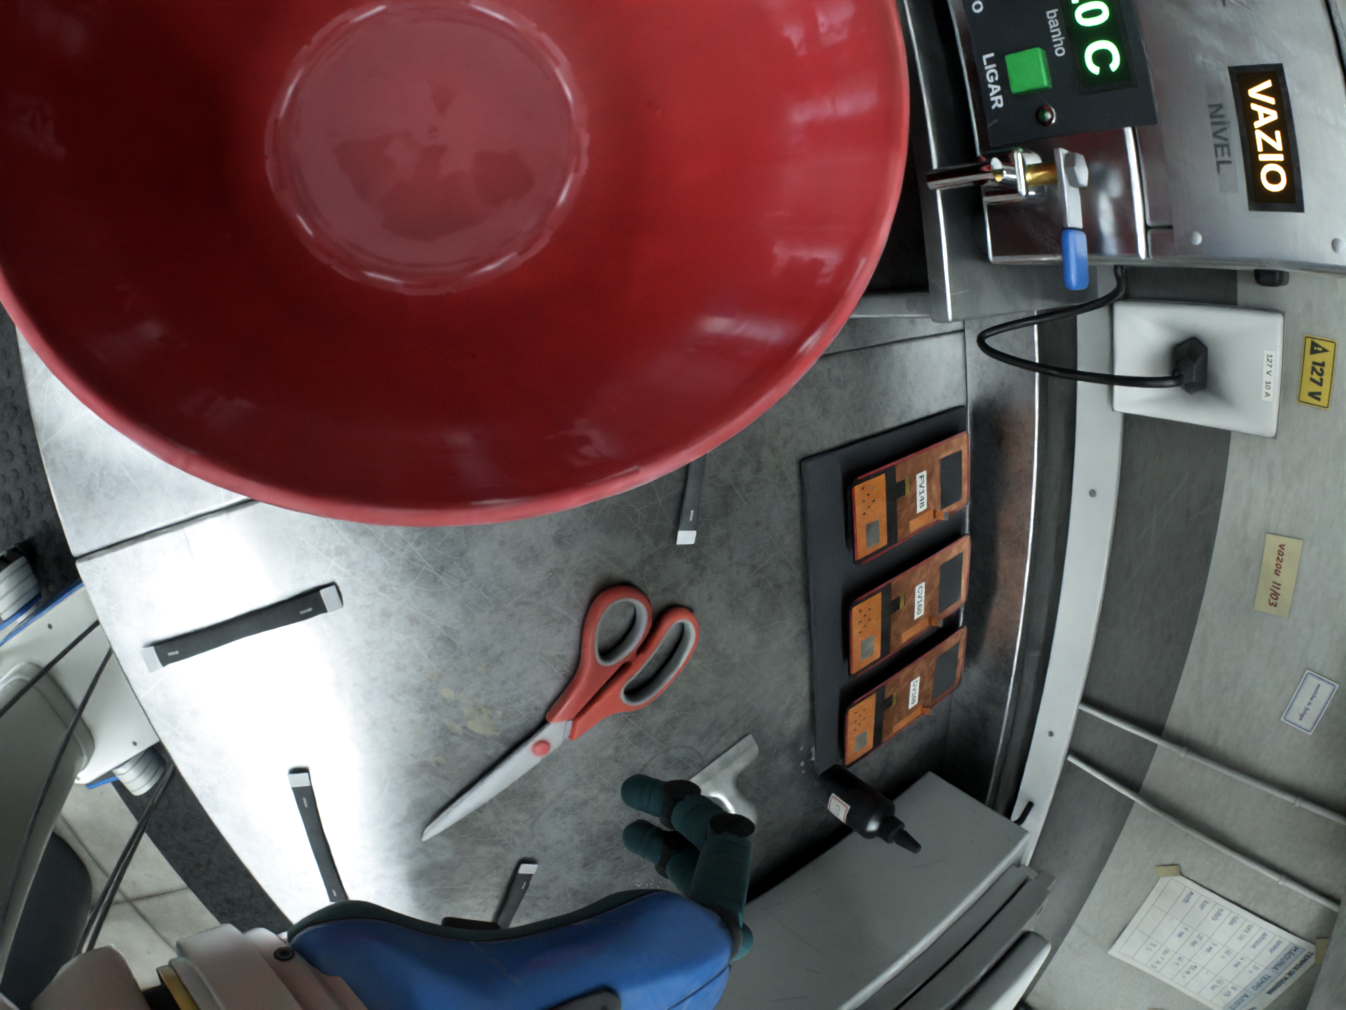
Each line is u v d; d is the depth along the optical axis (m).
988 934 0.363
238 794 0.225
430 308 0.232
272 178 0.187
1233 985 0.269
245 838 0.228
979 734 0.531
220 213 0.162
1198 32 0.114
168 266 0.128
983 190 0.194
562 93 0.247
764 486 0.365
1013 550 0.458
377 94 0.204
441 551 0.269
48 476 0.159
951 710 0.562
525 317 0.237
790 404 0.363
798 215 0.200
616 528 0.317
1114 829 0.420
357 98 0.200
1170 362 0.287
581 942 0.102
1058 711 0.461
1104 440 0.379
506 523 0.284
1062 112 0.174
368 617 0.254
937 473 0.421
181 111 0.133
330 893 0.252
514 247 0.254
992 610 0.491
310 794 0.243
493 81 0.229
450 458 0.149
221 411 0.114
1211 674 0.329
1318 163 0.097
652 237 0.241
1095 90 0.158
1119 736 0.413
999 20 0.178
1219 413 0.264
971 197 0.239
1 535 0.582
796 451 0.373
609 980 0.096
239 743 0.224
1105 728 0.426
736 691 0.388
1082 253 0.176
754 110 0.215
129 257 0.110
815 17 0.182
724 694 0.383
